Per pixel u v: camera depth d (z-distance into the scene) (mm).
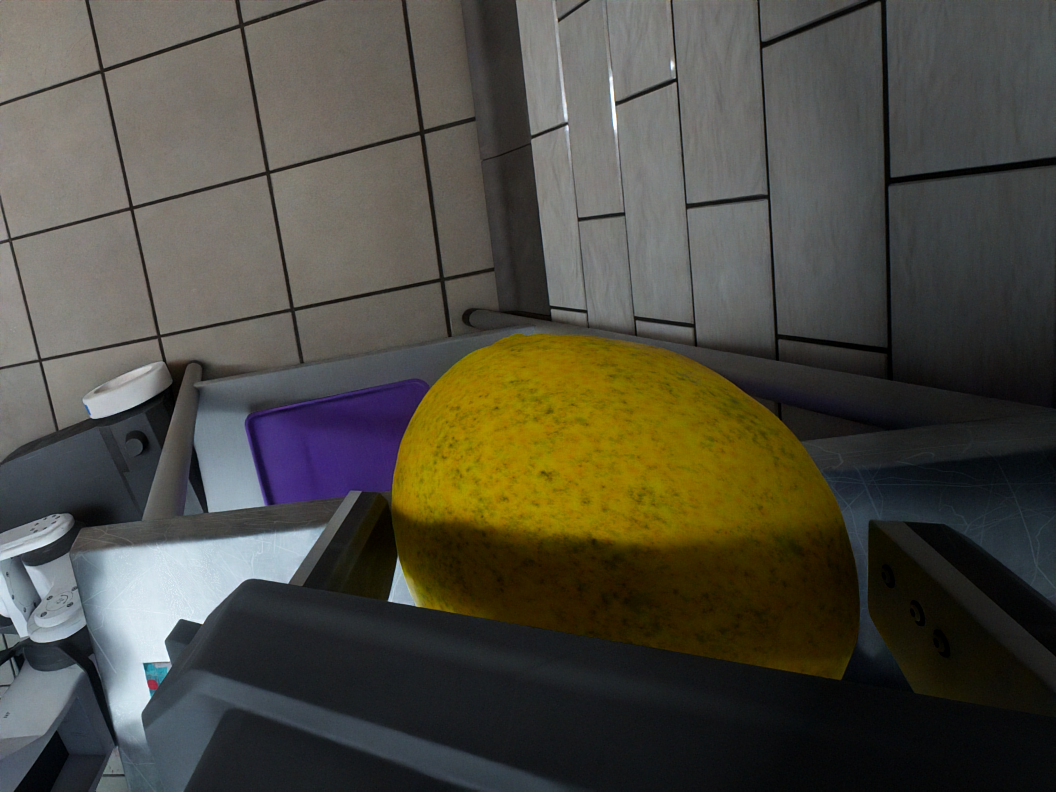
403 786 60
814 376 467
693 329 686
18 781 543
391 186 1105
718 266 632
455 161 1075
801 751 51
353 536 122
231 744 70
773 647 88
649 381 107
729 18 565
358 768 63
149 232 1220
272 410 958
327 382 952
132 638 398
